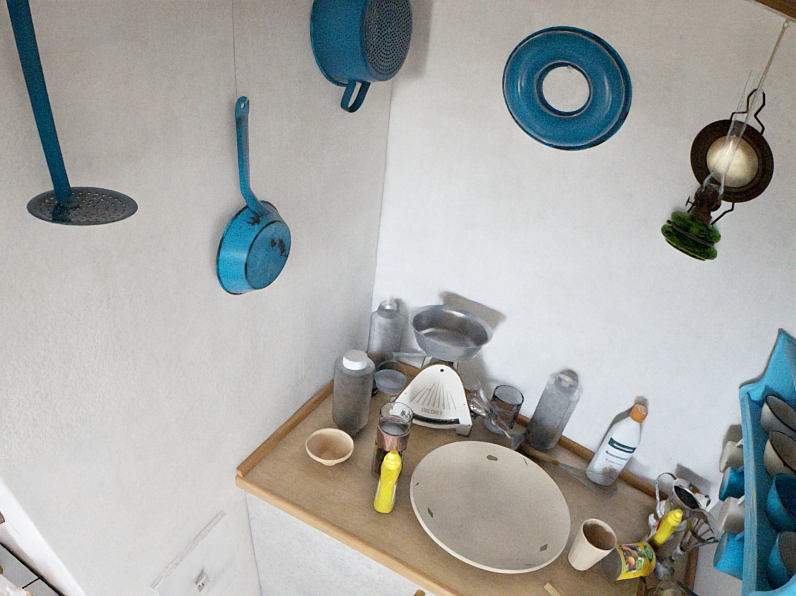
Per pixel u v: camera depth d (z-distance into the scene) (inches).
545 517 39.61
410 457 43.79
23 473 23.06
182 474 35.77
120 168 17.00
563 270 32.49
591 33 16.11
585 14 15.37
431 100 26.37
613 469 40.66
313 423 45.93
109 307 21.89
